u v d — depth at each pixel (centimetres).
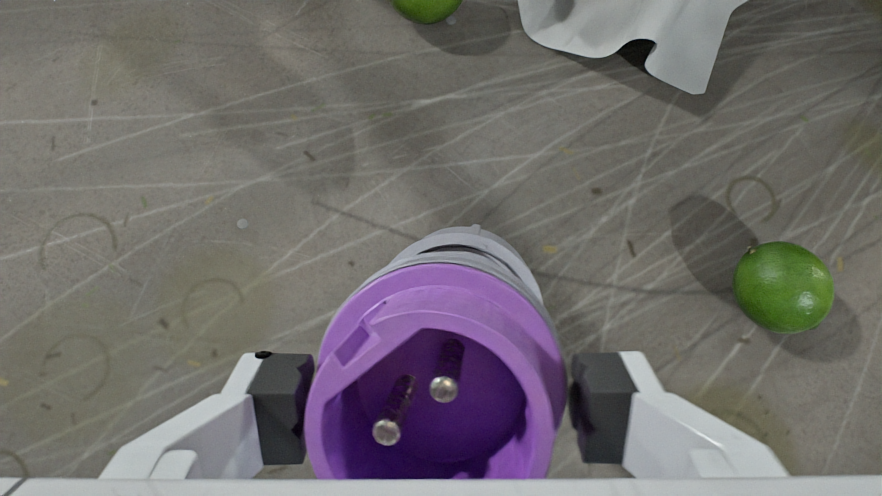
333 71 41.7
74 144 39.7
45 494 7.8
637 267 38.4
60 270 37.4
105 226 38.2
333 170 39.7
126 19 42.4
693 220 39.4
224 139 40.1
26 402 35.1
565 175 40.0
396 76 41.7
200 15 42.7
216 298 37.2
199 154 39.7
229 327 36.7
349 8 43.1
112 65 41.4
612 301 37.8
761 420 36.0
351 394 13.2
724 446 9.7
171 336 36.4
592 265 38.4
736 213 39.6
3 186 38.8
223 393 11.3
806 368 36.9
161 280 37.4
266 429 11.7
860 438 35.8
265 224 38.5
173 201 38.8
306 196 39.1
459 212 39.1
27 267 37.4
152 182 39.1
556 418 12.9
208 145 39.9
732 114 41.6
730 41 43.2
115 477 9.1
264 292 37.3
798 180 40.4
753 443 9.8
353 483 8.1
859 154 41.0
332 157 39.9
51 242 37.8
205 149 39.9
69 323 36.5
